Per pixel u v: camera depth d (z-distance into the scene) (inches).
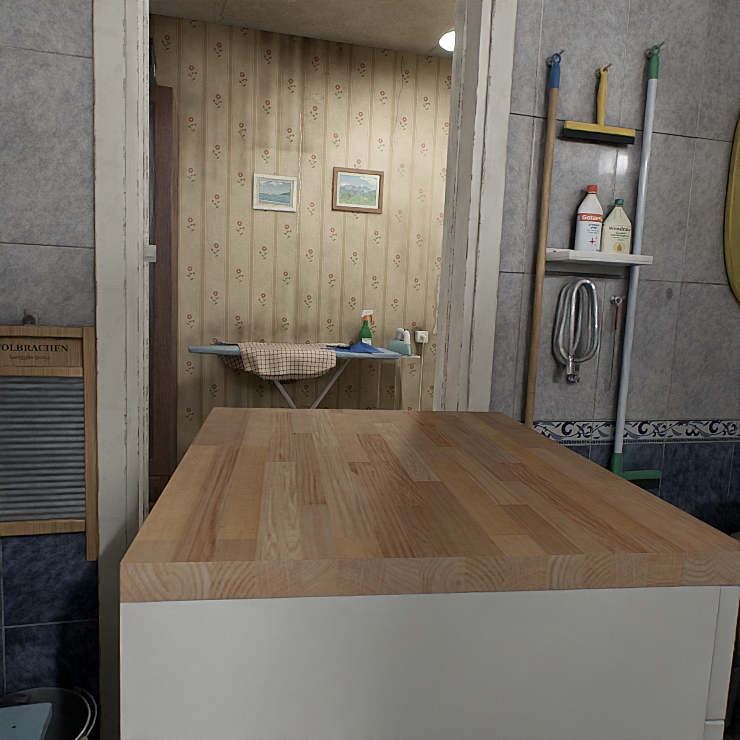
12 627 55.15
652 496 31.95
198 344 134.01
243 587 22.32
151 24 123.80
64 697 54.69
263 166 132.75
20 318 52.12
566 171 63.21
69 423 53.54
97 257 52.60
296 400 141.10
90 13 50.58
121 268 53.19
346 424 46.50
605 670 24.93
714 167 67.67
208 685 22.59
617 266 65.91
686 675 25.51
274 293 136.77
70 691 54.56
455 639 23.80
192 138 128.43
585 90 62.62
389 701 23.72
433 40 130.53
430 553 23.56
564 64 61.69
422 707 23.96
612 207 65.12
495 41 59.08
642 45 63.60
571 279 64.96
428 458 37.61
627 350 66.12
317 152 135.27
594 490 32.55
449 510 28.48
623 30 62.84
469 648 23.93
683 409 70.73
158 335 111.45
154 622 22.01
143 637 22.02
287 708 23.15
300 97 132.89
